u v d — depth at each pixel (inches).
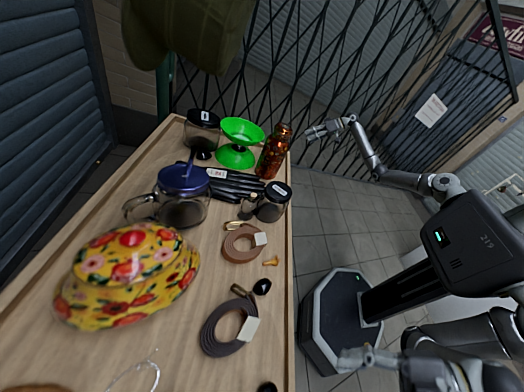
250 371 12.26
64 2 24.38
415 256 71.87
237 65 108.60
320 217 65.65
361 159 126.80
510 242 17.04
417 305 31.24
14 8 19.36
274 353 13.55
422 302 30.18
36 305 9.40
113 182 13.96
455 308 59.88
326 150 103.95
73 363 8.98
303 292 44.98
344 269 45.44
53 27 23.65
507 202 101.19
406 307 32.13
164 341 11.00
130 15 7.67
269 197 17.91
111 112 37.26
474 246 19.34
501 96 111.88
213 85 80.48
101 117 36.15
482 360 10.61
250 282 15.62
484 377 9.69
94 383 8.96
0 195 21.83
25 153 23.54
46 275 10.13
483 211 19.83
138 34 8.37
